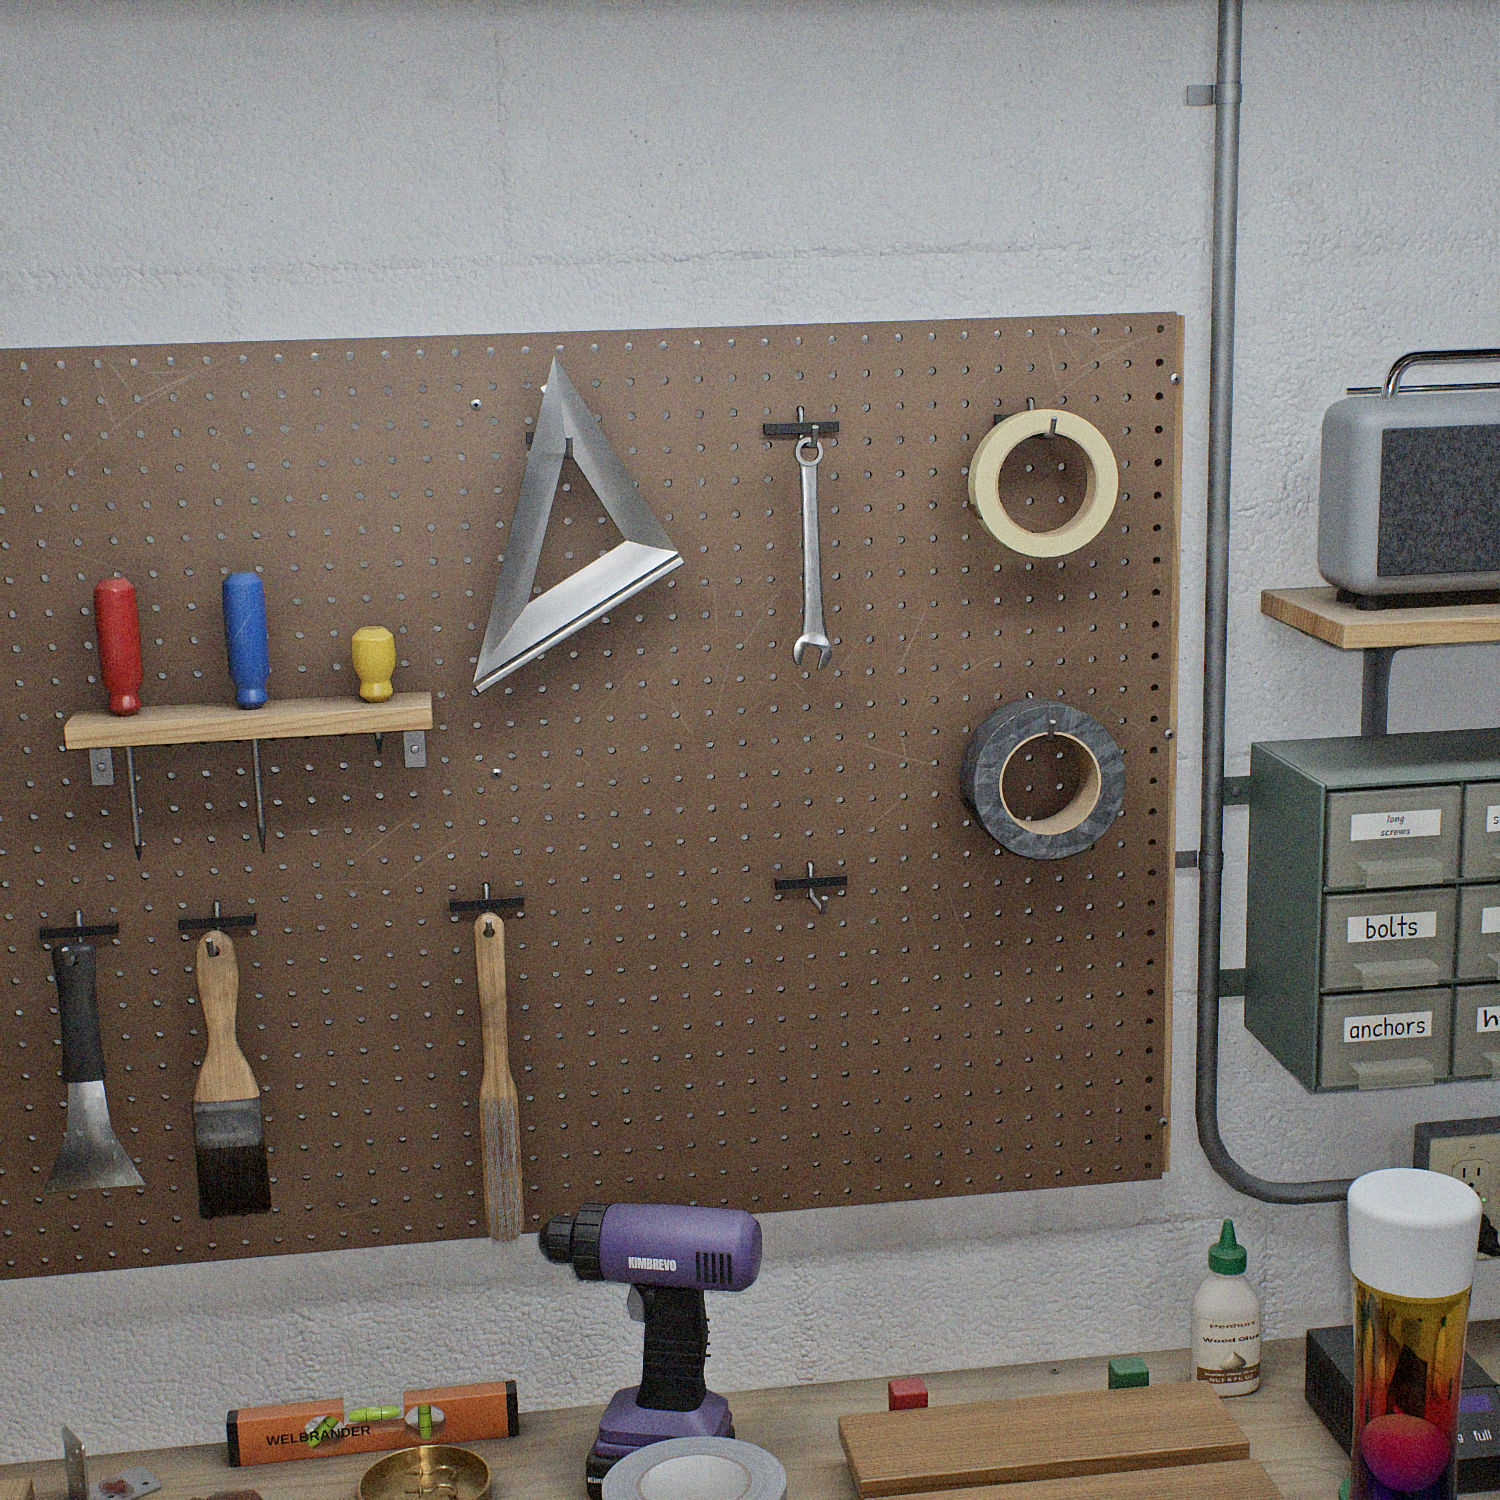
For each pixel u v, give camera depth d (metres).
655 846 1.721
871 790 1.736
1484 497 1.635
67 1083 1.696
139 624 1.627
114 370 1.585
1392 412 1.617
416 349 1.612
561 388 1.600
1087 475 1.678
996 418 1.678
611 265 1.645
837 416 1.667
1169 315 1.686
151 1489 1.735
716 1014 1.759
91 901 1.667
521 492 1.612
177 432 1.626
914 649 1.716
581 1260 1.667
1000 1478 1.652
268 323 1.618
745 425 1.658
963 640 1.720
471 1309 1.813
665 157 1.632
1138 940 1.797
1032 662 1.735
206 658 1.640
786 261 1.663
